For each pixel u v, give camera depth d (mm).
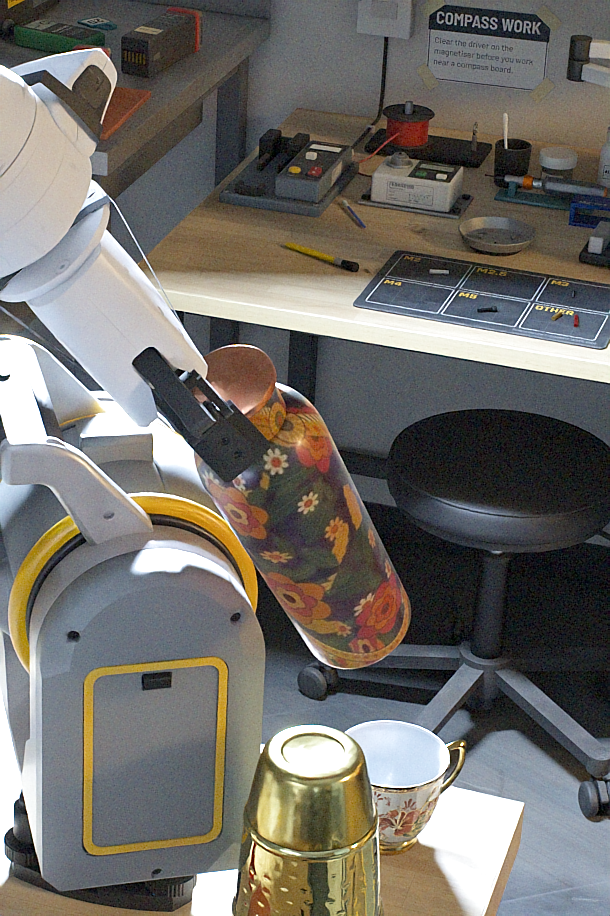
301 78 3462
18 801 1553
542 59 3329
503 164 3166
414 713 3305
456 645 3484
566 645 3500
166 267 2858
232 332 3619
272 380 1147
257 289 2806
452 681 3176
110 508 1357
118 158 2873
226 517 1203
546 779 3170
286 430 1165
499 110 3385
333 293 2805
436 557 3735
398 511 3744
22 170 995
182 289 2794
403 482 3013
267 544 1203
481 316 2752
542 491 2986
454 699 3145
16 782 1664
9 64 3146
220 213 3043
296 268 2875
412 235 3001
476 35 3344
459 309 2769
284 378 3704
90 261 1037
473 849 1616
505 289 2835
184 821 1414
